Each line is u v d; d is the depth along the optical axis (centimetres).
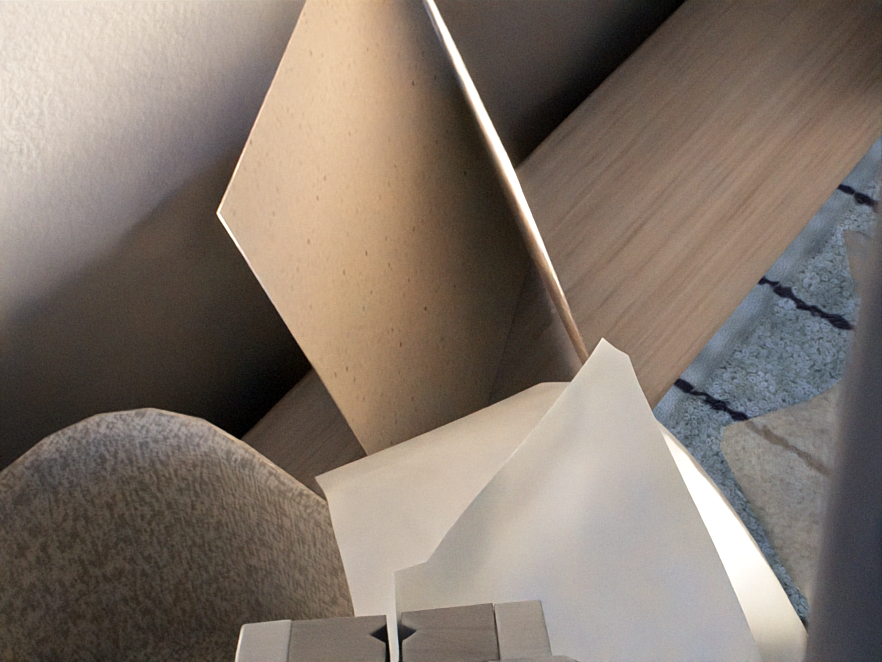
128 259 42.6
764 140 56.9
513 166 58.0
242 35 41.7
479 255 49.8
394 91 44.2
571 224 54.4
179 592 43.3
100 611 42.7
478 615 18.7
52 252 40.0
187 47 40.2
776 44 59.0
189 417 38.2
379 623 18.6
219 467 38.6
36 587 40.2
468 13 50.2
